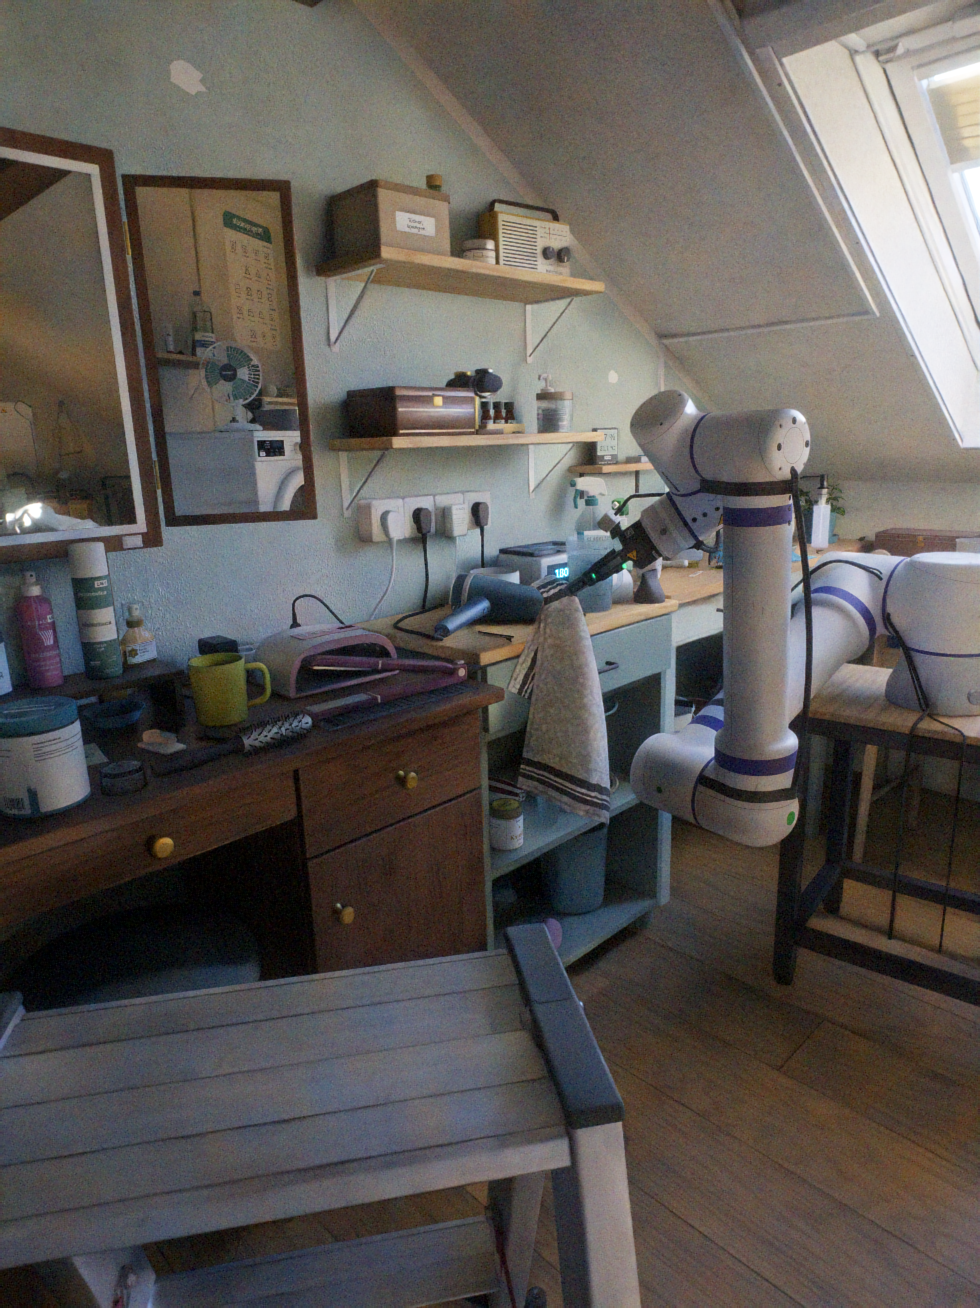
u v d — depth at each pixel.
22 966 1.159
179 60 1.315
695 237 1.856
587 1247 0.477
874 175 1.741
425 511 1.723
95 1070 0.553
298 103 1.464
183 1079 0.543
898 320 1.895
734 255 1.870
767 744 1.283
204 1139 0.496
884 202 1.793
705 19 1.351
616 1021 1.700
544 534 2.088
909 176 1.822
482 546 1.866
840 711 1.607
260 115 1.420
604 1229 0.479
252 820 1.087
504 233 1.673
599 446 2.098
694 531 1.365
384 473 1.716
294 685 1.316
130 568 1.385
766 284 1.929
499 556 1.906
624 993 1.784
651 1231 1.249
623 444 2.254
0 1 1.143
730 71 1.427
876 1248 1.213
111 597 1.210
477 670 1.409
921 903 2.088
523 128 1.713
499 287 1.706
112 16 1.241
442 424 1.574
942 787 2.710
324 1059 0.558
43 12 1.180
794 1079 1.536
